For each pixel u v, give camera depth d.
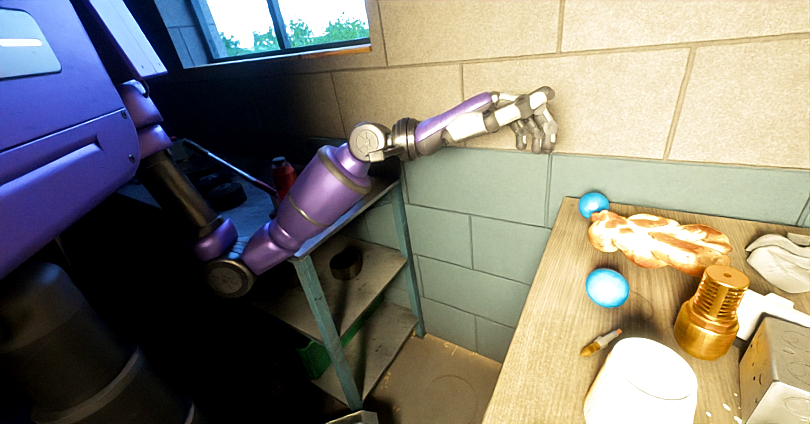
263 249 0.723
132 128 0.554
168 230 1.866
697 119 0.687
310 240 0.910
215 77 1.515
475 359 1.449
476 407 1.271
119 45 0.550
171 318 1.938
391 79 1.028
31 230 0.339
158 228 2.740
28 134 0.361
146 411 0.508
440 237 1.246
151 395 0.518
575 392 0.426
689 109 0.686
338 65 1.111
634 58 0.693
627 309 0.528
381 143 0.647
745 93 0.631
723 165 0.700
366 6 0.955
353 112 1.176
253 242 0.730
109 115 0.503
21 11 0.386
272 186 1.247
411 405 1.310
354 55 1.058
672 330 0.485
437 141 0.625
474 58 0.865
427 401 1.316
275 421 1.325
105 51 0.546
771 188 0.677
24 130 0.357
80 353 0.437
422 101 1.008
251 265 0.736
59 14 0.449
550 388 0.435
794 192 0.662
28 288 0.391
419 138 0.627
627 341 0.364
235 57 1.593
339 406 1.345
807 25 0.553
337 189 0.656
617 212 0.767
